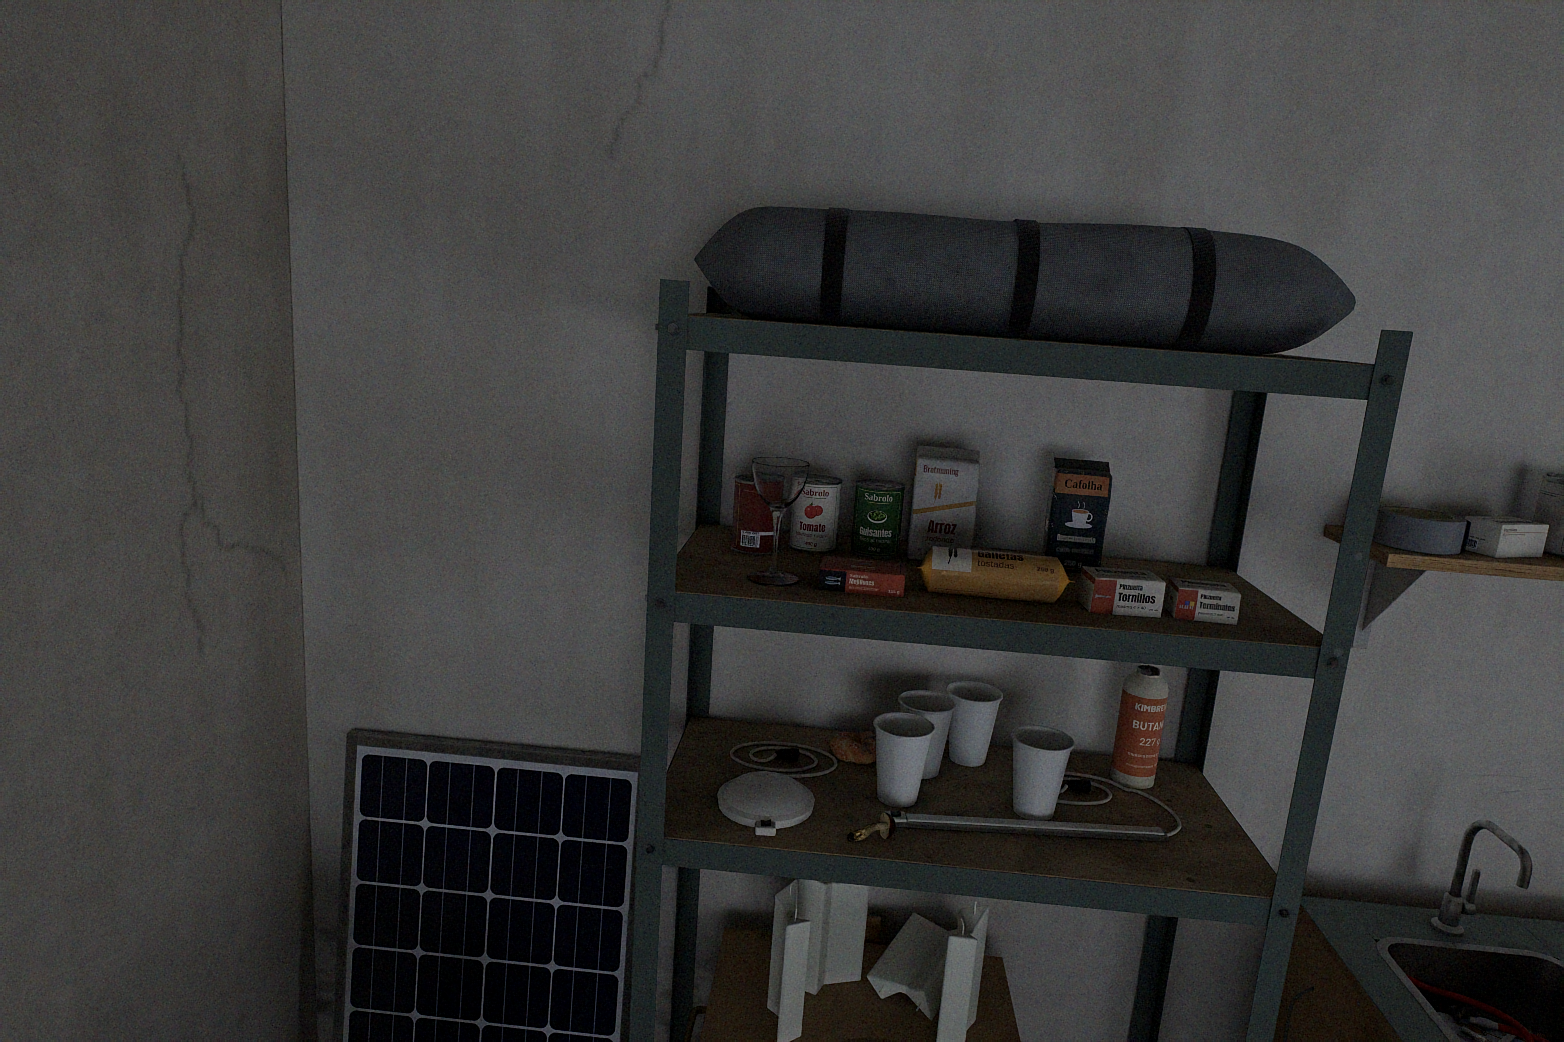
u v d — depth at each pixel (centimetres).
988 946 179.6
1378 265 151.3
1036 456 160.9
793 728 170.6
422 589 172.9
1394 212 149.6
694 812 140.5
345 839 177.7
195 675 147.5
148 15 127.1
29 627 116.3
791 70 151.4
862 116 152.0
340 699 178.3
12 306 110.4
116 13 121.8
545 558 170.2
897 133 152.2
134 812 136.8
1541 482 156.3
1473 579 160.1
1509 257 149.8
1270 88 147.3
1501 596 160.3
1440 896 171.6
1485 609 161.0
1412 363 153.9
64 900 125.3
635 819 174.3
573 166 156.5
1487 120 146.2
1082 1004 180.7
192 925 151.7
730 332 118.9
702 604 126.1
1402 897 172.2
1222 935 176.0
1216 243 119.4
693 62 152.1
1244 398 155.4
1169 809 150.2
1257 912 129.6
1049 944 178.7
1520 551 143.7
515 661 174.5
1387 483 157.9
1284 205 150.5
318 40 155.2
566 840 175.4
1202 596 128.8
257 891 168.7
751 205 155.9
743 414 162.7
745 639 170.7
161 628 139.2
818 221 121.3
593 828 175.0
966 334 125.7
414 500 169.7
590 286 160.2
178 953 148.9
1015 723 170.5
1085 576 132.4
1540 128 145.9
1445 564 140.2
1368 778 168.2
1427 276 151.2
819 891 155.4
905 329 126.5
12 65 107.8
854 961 162.0
